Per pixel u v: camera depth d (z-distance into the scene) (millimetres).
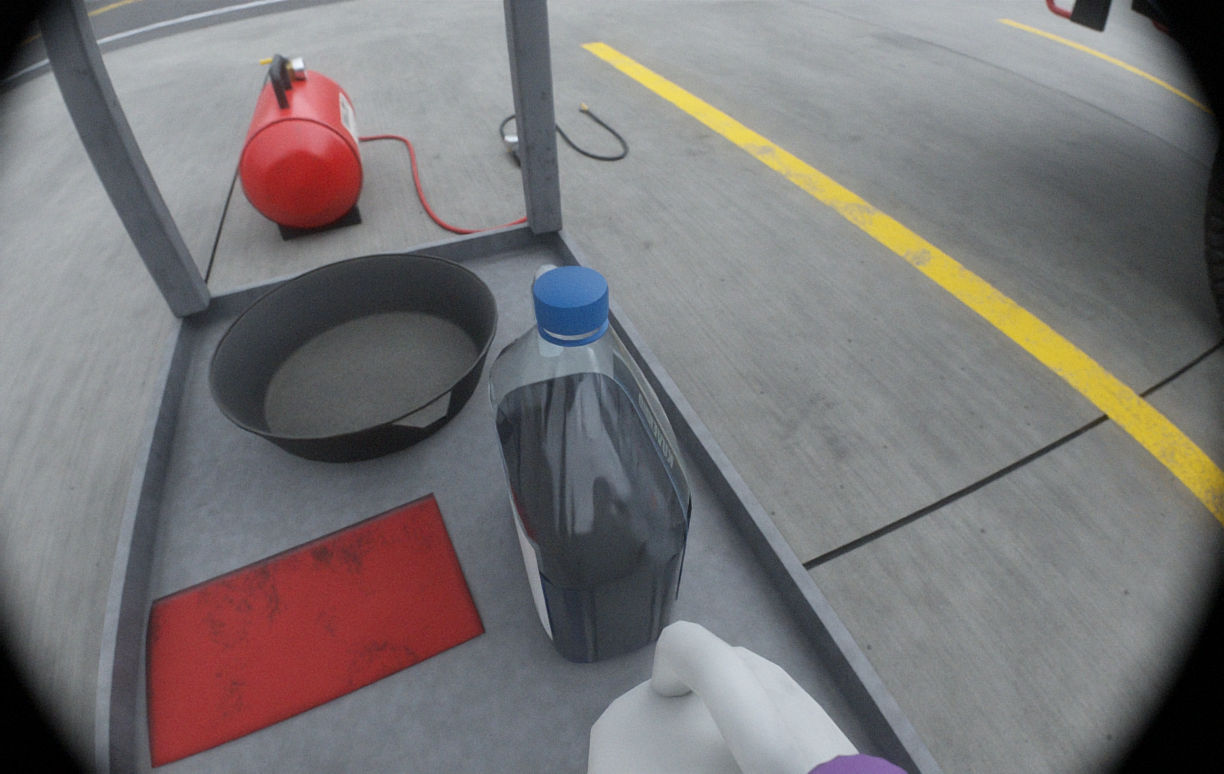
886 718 364
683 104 1852
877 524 694
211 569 498
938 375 887
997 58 2427
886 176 1432
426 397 654
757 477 753
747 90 1961
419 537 522
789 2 3300
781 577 464
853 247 1175
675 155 1541
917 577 639
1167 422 791
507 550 514
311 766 380
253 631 453
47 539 683
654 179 1432
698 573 493
